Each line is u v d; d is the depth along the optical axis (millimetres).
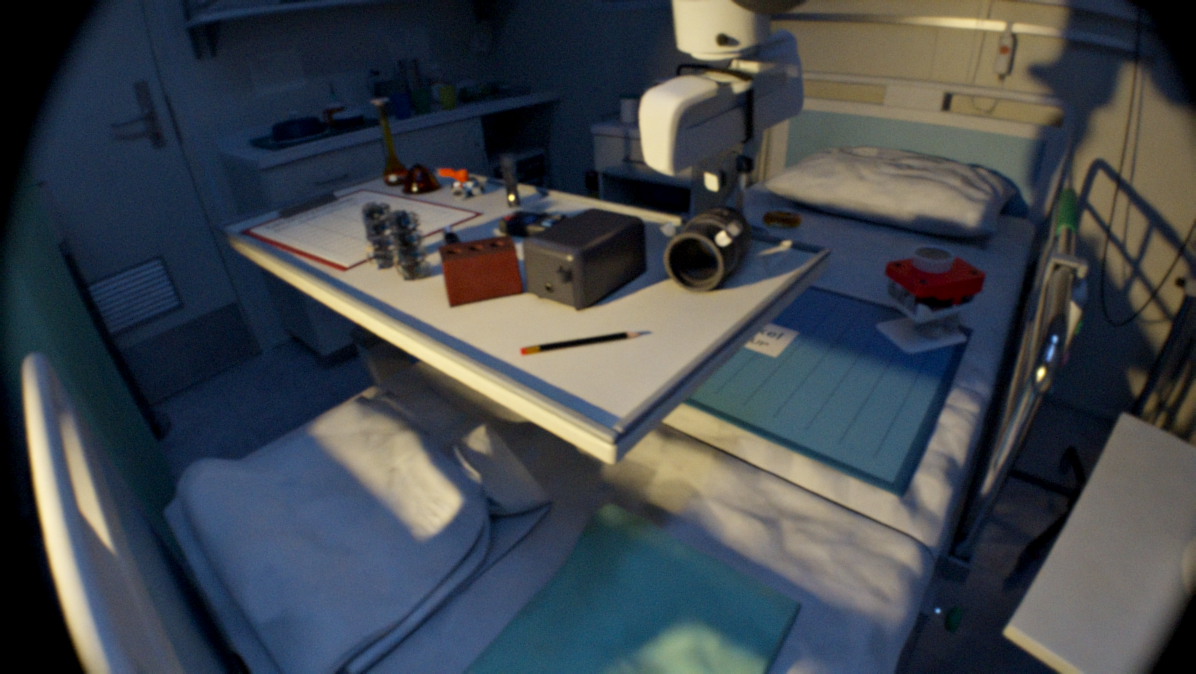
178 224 1883
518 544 626
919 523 623
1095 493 424
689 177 1826
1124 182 1383
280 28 1940
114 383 952
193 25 1625
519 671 488
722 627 501
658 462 729
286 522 625
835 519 634
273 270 696
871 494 663
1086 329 1615
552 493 692
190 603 576
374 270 643
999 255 1259
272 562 552
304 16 1992
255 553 560
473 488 608
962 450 726
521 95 2502
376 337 1050
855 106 1701
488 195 886
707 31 467
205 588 585
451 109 2259
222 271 2062
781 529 628
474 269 536
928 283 855
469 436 702
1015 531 1340
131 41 1557
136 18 1541
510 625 529
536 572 593
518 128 2848
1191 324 1390
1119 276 1491
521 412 423
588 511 665
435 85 2418
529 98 2450
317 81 2122
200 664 410
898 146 1671
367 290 596
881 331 977
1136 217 1397
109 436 800
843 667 485
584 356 462
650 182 1986
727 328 491
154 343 1928
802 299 1099
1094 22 1257
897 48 1631
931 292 852
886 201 1364
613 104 2427
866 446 731
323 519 647
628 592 545
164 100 1714
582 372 442
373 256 674
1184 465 435
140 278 1824
